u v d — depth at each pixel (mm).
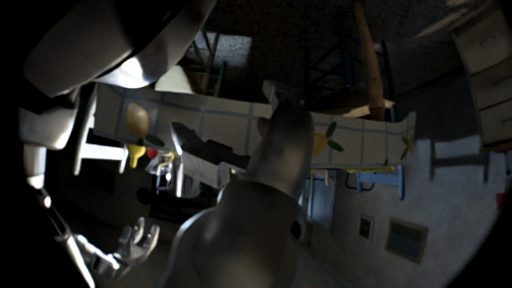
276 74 1581
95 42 52
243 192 77
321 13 834
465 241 543
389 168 464
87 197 2094
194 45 699
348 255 1825
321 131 404
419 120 1396
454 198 829
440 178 1029
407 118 467
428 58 989
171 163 386
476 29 488
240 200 72
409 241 1083
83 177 2186
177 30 93
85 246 167
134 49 71
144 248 325
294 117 130
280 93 184
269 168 98
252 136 363
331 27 925
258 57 1326
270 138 112
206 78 951
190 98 347
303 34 1020
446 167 999
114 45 60
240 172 114
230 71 1590
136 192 2482
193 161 117
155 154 451
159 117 329
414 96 1491
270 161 101
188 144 126
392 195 1522
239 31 1039
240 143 355
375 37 933
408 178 1384
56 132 68
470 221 592
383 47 921
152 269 1453
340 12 804
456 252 566
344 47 735
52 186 1684
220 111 359
